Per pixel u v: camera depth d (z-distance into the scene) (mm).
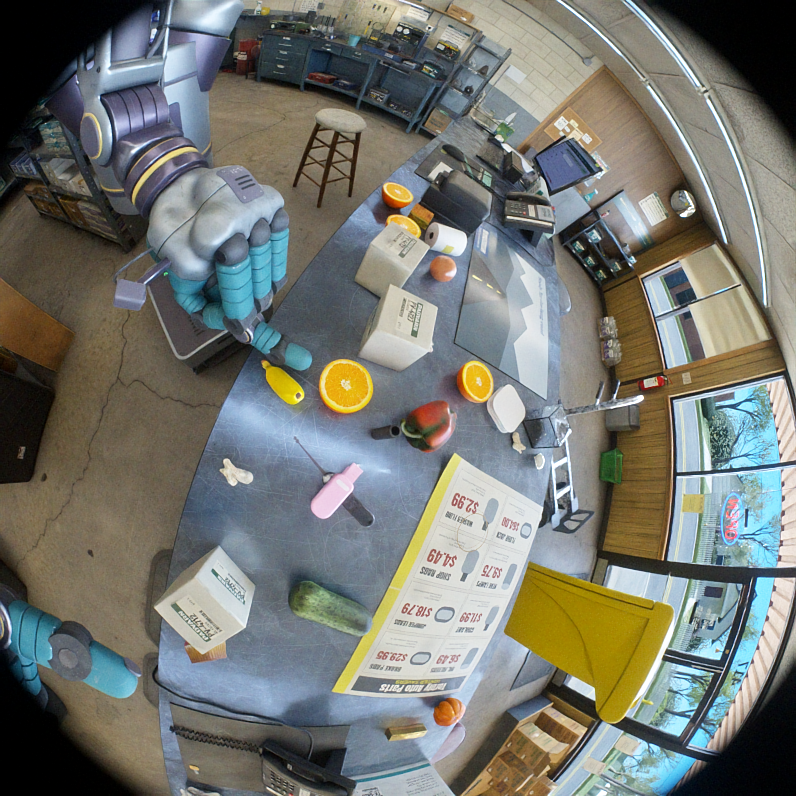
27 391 376
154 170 89
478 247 613
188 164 108
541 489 548
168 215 115
